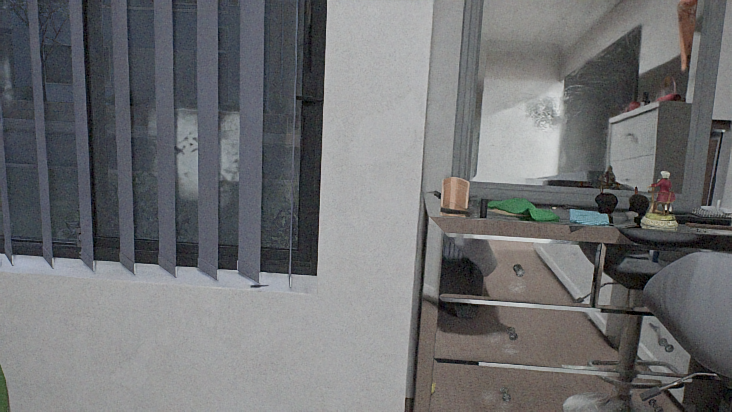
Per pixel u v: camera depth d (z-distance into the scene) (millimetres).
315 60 1599
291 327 1593
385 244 1528
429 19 1407
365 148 1481
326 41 1435
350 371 1608
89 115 1678
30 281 1620
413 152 1474
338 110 1466
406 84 1442
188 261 1735
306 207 1684
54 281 1615
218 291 1587
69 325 1639
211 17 1475
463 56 1921
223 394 1649
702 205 2118
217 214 1553
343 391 1621
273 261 1717
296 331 1595
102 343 1643
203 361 1632
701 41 1880
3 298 1636
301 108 1633
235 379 1637
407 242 1523
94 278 1606
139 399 1671
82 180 1618
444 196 1850
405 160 1480
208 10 1485
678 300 1312
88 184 1571
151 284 1596
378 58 1434
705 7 1868
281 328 1596
